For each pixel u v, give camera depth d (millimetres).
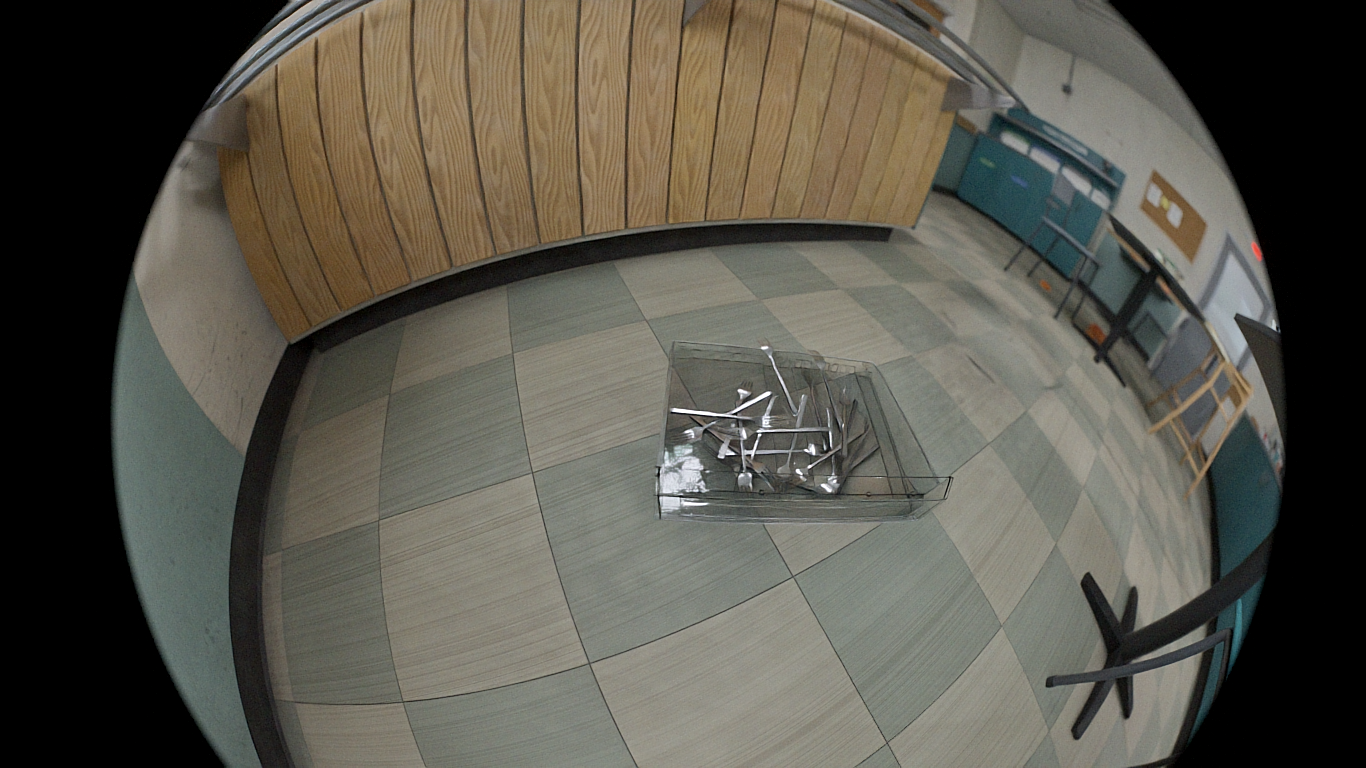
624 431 608
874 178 953
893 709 356
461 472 522
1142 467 719
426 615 374
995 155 2219
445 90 366
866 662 404
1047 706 302
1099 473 666
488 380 647
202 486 176
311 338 602
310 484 440
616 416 625
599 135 600
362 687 270
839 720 351
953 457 644
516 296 826
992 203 2551
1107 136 1021
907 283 1110
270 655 209
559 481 538
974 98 614
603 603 435
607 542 489
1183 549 454
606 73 489
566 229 748
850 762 310
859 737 333
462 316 766
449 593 402
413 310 759
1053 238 2073
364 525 428
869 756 314
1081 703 276
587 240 810
